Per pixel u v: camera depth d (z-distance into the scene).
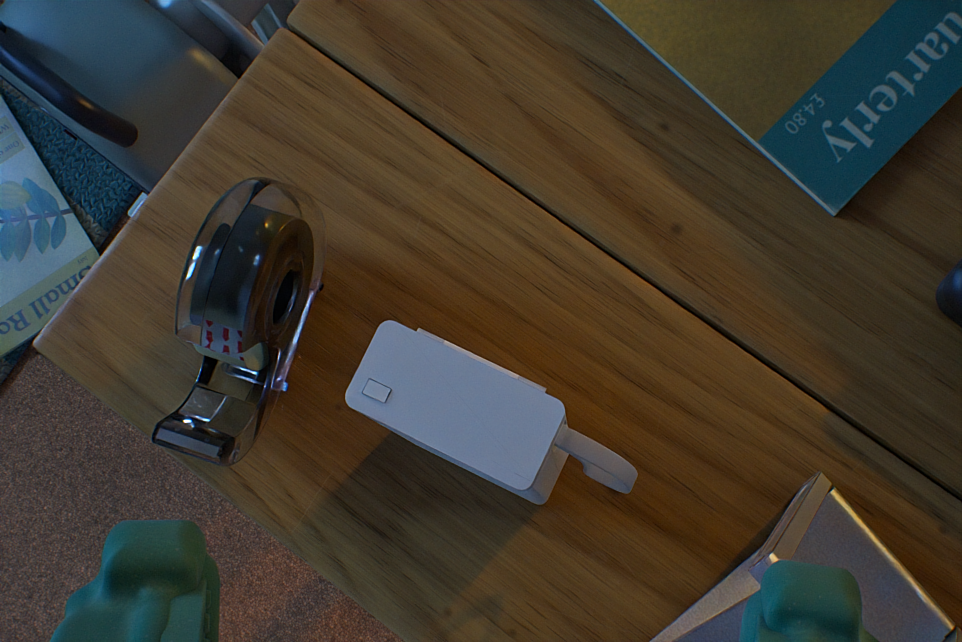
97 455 1.218
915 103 0.425
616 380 0.422
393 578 0.417
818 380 0.416
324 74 0.451
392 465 0.423
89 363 0.439
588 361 0.424
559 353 0.425
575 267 0.430
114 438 1.220
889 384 0.414
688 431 0.417
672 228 0.430
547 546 0.414
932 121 0.429
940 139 0.427
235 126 0.450
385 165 0.443
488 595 0.413
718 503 0.412
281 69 0.453
